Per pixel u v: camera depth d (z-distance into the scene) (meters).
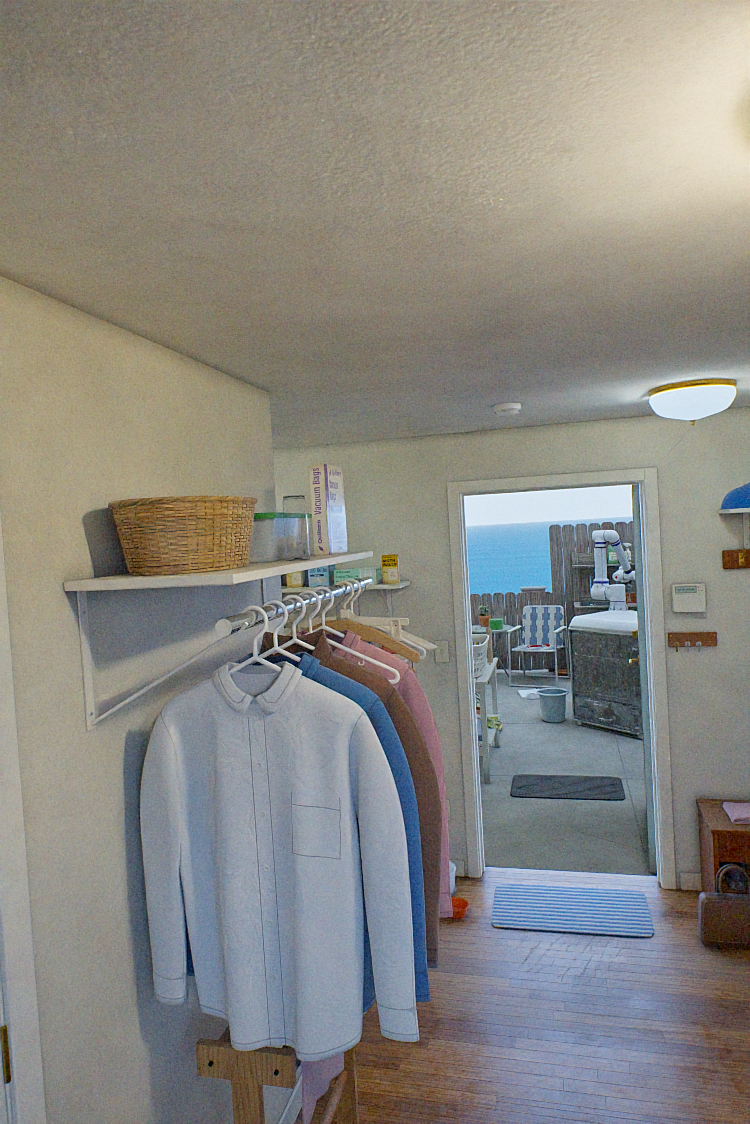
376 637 1.928
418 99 0.816
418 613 3.875
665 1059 2.493
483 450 3.753
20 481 1.287
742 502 3.273
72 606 1.407
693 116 0.885
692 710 3.566
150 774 1.505
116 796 1.513
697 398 2.674
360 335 1.787
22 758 1.259
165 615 1.733
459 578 3.800
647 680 3.734
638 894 3.570
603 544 7.879
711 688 3.541
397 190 1.033
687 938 3.192
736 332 1.980
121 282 1.331
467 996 2.887
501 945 3.222
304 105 0.815
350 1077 2.183
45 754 1.315
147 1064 1.573
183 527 1.465
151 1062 1.588
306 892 1.396
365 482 3.912
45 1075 1.276
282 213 1.085
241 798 1.438
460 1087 2.422
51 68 0.727
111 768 1.501
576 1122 2.254
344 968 1.397
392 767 1.465
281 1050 1.542
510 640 9.044
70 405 1.430
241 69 0.746
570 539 8.815
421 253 1.276
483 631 8.422
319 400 2.629
